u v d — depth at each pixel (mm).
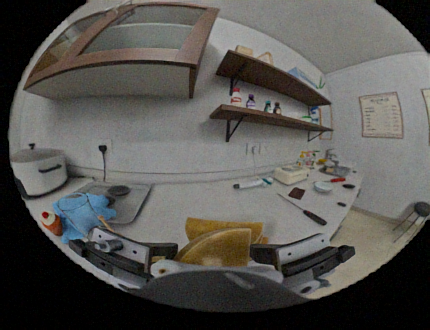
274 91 628
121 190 225
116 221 100
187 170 446
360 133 759
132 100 332
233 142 529
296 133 734
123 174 313
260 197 336
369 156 634
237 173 529
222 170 513
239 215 234
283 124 543
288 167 523
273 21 414
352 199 207
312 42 559
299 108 746
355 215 476
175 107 412
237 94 374
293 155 736
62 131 160
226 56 312
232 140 526
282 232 152
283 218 206
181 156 434
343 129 965
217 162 501
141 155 363
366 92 617
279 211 242
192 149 452
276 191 377
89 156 248
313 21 286
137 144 356
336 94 998
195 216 215
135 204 200
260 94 582
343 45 417
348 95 845
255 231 102
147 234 110
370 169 591
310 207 236
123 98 312
